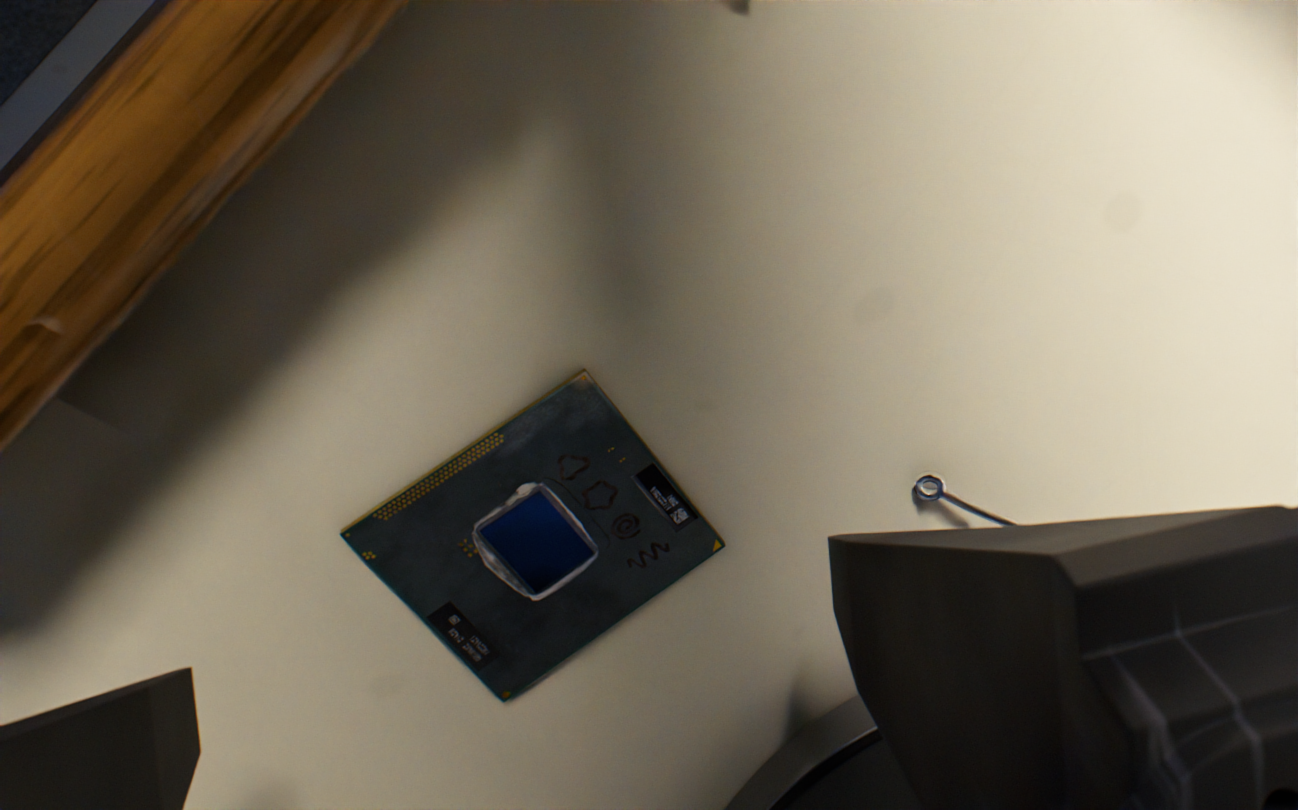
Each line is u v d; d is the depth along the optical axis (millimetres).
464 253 187
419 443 192
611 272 196
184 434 180
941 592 140
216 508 184
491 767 208
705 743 221
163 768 147
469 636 200
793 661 223
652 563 208
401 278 185
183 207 148
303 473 187
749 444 211
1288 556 117
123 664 185
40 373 147
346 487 190
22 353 145
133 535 181
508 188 187
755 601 218
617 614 208
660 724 217
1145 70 219
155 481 180
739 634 218
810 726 226
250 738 194
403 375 189
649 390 202
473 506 196
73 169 144
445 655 201
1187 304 234
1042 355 226
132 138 144
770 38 195
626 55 189
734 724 222
